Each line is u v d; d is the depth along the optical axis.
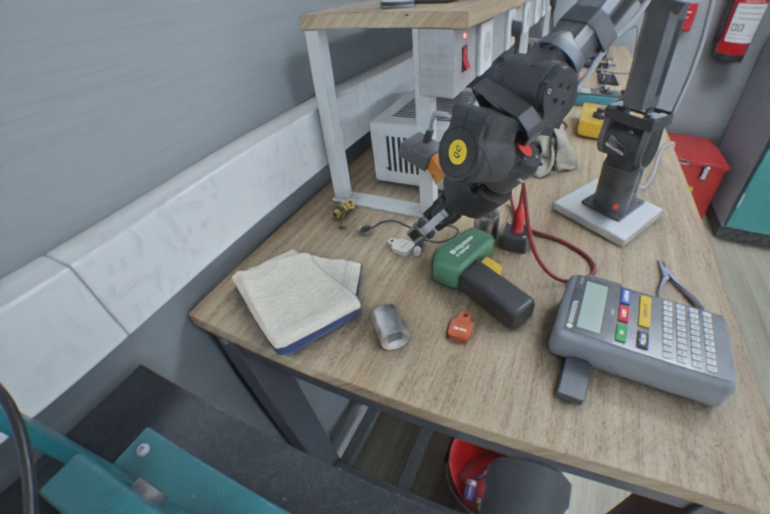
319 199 0.726
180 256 0.427
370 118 0.801
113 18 0.341
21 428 0.166
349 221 0.662
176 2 0.397
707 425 0.344
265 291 0.477
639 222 0.602
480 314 0.484
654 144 0.533
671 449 0.329
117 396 0.392
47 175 0.319
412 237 0.545
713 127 2.068
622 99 0.567
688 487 0.301
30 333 0.290
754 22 1.605
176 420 0.371
